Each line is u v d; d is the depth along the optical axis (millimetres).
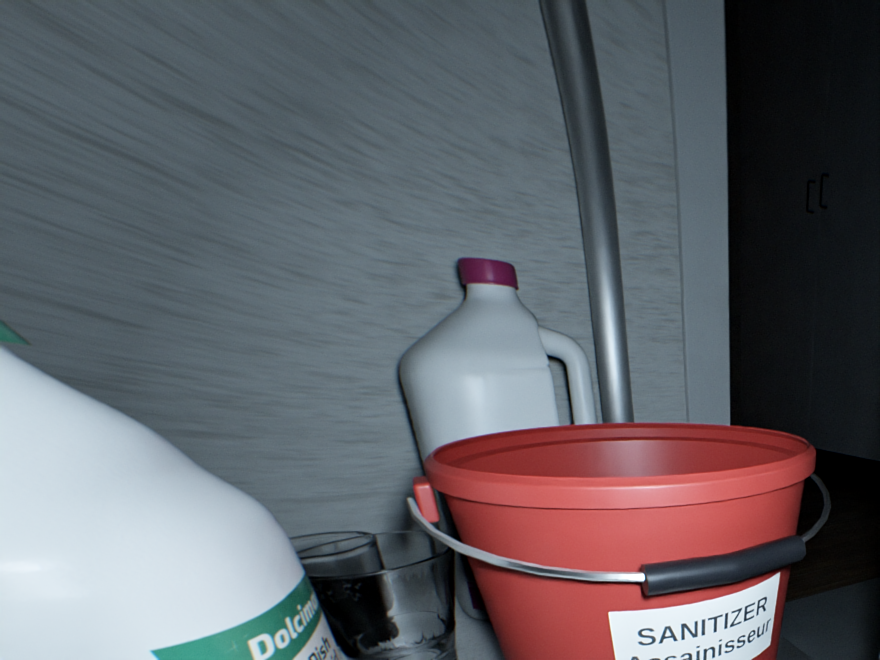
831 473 2385
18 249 480
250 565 183
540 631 255
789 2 2067
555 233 596
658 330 693
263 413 531
